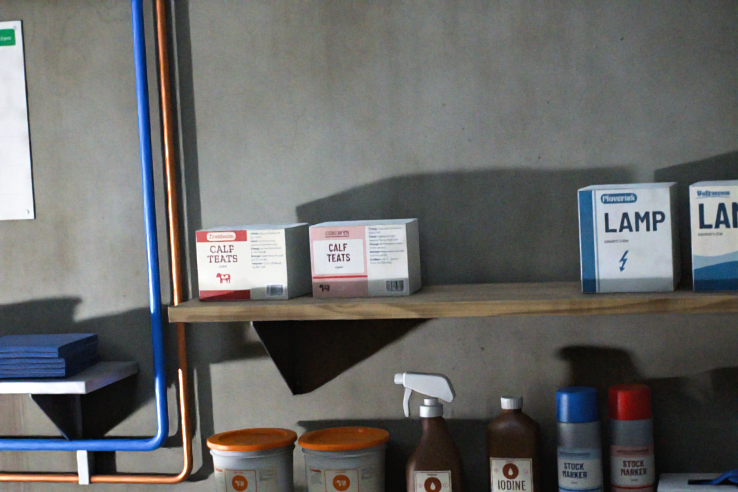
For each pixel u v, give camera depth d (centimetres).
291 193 246.3
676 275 218.8
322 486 232.1
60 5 254.7
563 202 234.4
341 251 228.1
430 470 228.4
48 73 256.3
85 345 250.0
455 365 241.2
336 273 228.5
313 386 248.0
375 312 219.1
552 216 235.1
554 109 233.6
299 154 245.4
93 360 254.4
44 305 260.1
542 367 237.4
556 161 234.2
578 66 232.1
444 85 238.0
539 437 227.4
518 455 226.7
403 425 244.4
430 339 242.0
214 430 253.4
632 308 209.0
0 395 263.8
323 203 245.0
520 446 226.5
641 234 214.3
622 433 221.6
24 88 257.5
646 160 230.5
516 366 238.5
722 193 209.9
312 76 243.8
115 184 254.7
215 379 252.6
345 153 243.3
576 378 236.1
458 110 237.7
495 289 228.5
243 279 231.6
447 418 242.3
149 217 249.8
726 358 229.6
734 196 209.4
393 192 241.7
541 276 236.3
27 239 259.9
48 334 256.7
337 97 242.9
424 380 229.1
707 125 227.6
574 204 234.0
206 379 253.0
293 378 247.3
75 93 255.3
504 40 234.9
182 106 250.3
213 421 253.3
